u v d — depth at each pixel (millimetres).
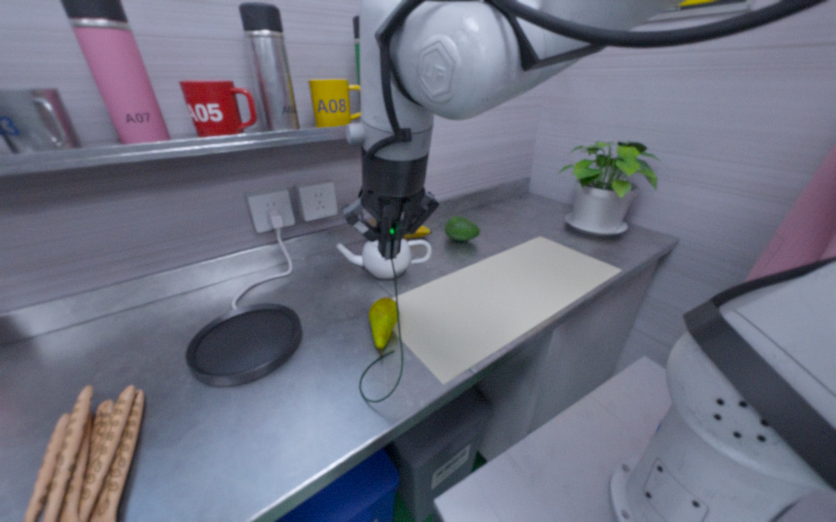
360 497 735
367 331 598
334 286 728
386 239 425
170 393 482
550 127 1181
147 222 635
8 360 541
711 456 262
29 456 403
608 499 375
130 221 618
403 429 452
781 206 767
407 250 741
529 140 1221
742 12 730
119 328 609
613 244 903
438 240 930
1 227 525
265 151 708
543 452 422
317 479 382
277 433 427
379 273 727
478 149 1083
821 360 147
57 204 552
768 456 173
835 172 387
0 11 447
